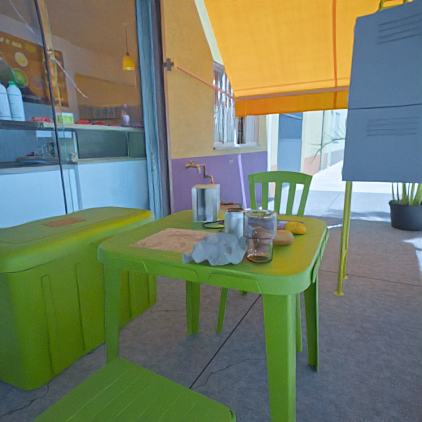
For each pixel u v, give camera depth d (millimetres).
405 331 1764
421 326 1812
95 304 1625
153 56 2824
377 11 1829
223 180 4242
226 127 4600
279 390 853
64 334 1475
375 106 1835
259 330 1783
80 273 1509
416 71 1724
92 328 1626
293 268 814
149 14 2757
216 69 3925
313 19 3100
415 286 2299
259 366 1500
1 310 1334
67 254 1429
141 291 1949
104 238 1602
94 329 1639
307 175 1872
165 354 1596
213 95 3947
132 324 1867
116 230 1684
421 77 1720
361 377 1426
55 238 1418
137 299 1923
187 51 3214
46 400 1336
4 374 1437
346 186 2027
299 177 1898
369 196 6040
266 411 1252
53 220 1755
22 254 1270
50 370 1431
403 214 3670
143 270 920
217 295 2194
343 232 2091
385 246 3172
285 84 3791
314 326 1452
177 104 3135
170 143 2988
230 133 4742
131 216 1834
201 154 3645
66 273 1447
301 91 3782
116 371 848
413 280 2397
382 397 1323
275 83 3820
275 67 3640
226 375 1446
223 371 1471
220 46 3629
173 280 2450
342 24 3060
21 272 1265
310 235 1106
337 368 1482
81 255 1510
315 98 3746
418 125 1763
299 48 3370
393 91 1783
